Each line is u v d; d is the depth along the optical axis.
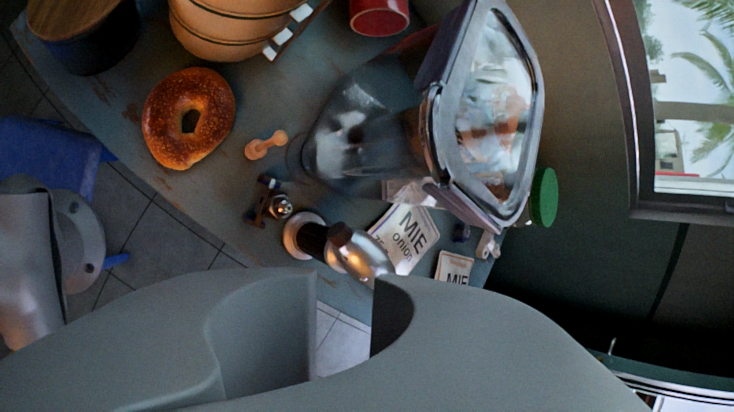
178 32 0.200
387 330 0.064
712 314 0.508
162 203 0.762
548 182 0.431
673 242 0.483
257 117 0.290
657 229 0.499
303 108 0.323
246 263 0.953
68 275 0.137
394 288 0.061
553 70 0.400
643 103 0.350
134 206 0.701
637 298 0.793
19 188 0.077
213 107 0.236
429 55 0.165
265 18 0.185
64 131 0.307
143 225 0.722
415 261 0.424
